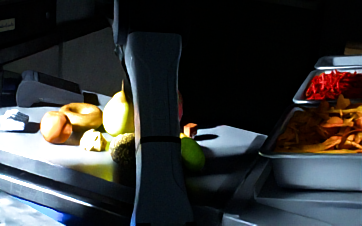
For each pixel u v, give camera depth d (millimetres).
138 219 594
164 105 640
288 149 1013
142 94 642
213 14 3662
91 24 2284
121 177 1058
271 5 3501
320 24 3766
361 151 980
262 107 3673
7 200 958
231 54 3667
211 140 1267
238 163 1165
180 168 623
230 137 1295
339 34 3868
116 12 694
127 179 1053
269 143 1048
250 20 3579
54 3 2009
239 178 1102
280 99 3616
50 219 917
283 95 3603
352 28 3828
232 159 1184
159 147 622
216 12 3652
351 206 957
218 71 3734
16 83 1377
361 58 1689
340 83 1383
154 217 596
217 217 973
